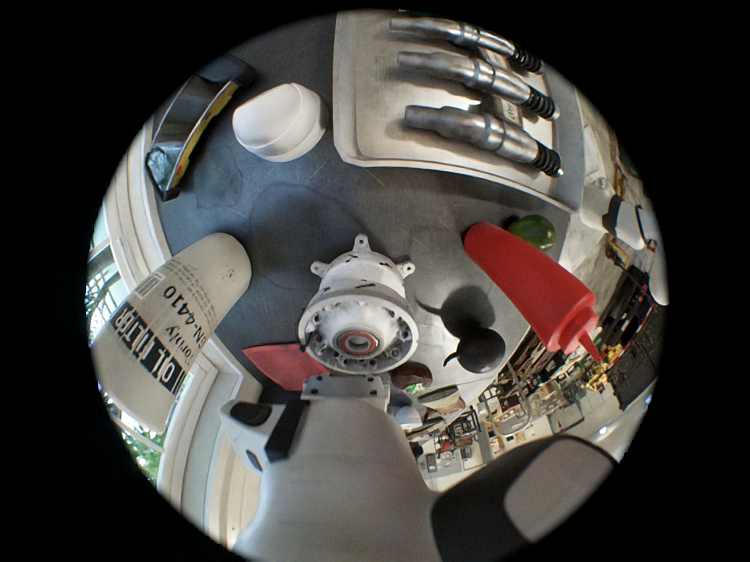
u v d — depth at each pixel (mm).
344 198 168
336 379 152
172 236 155
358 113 107
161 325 65
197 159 98
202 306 114
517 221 156
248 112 52
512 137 81
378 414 88
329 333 160
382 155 137
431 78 73
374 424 77
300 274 222
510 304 260
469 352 243
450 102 92
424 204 172
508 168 130
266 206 164
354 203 172
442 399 442
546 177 123
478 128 87
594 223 194
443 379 406
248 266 192
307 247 200
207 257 127
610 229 137
